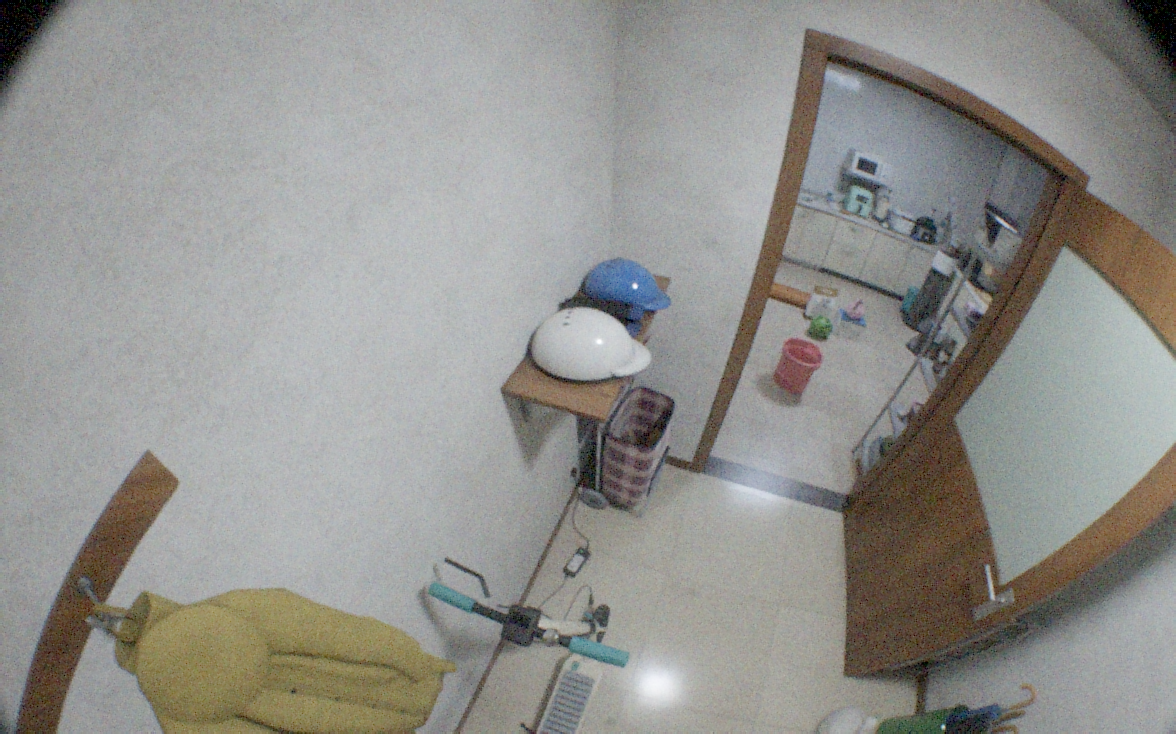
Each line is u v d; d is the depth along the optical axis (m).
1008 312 0.864
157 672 0.151
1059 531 0.532
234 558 0.329
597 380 0.940
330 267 0.391
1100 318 0.439
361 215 0.406
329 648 0.405
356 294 0.446
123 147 0.105
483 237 0.678
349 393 0.485
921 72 0.564
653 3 0.732
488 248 0.707
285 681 0.338
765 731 1.245
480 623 1.215
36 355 0.083
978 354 1.040
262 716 0.277
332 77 0.269
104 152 0.090
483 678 1.372
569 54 0.677
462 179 0.560
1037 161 0.530
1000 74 0.414
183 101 0.137
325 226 0.361
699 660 1.499
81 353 0.130
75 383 0.128
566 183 0.921
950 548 1.005
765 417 2.500
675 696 1.391
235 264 0.269
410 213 0.486
